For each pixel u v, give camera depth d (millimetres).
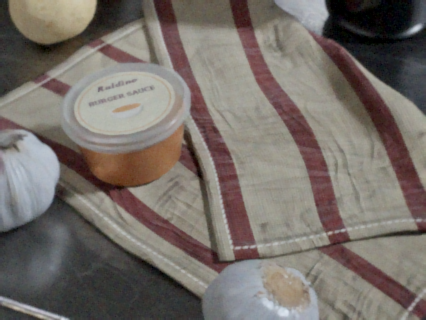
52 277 463
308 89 581
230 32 634
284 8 667
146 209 500
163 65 602
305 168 523
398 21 617
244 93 579
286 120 554
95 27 649
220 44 617
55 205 505
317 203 500
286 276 400
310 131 546
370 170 520
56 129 556
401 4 610
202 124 554
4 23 656
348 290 452
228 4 651
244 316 382
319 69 596
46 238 485
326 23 651
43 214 499
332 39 634
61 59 618
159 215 496
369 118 549
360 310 442
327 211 494
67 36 619
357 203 499
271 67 602
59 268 468
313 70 597
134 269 467
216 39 623
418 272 461
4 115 567
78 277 463
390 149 527
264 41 624
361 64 610
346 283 456
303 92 578
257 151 533
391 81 594
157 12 654
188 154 536
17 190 466
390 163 522
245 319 382
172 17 650
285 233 481
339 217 490
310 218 490
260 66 600
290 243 476
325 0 644
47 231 489
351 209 495
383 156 527
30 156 473
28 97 581
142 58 616
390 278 458
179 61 607
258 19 636
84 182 517
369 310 442
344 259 470
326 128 549
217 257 472
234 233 482
